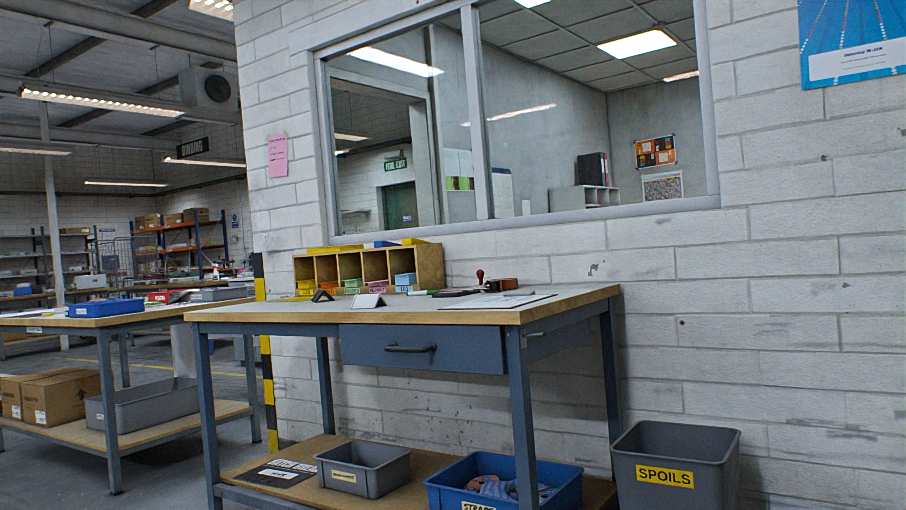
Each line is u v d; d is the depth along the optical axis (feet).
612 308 6.703
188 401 11.293
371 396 9.212
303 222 9.872
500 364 5.060
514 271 7.631
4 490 10.151
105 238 40.192
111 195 40.133
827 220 5.651
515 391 5.052
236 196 37.674
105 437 10.229
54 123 35.514
